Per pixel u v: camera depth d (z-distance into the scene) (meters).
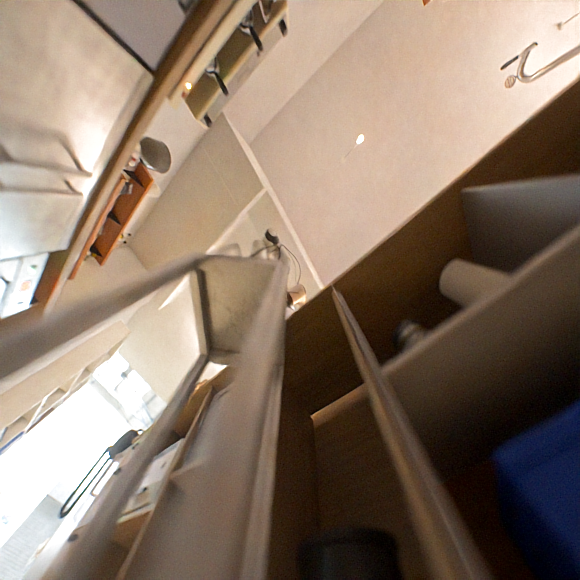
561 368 0.338
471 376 0.346
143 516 0.516
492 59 2.108
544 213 0.369
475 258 0.636
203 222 2.005
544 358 0.329
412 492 0.186
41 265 0.690
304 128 2.500
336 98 2.364
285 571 0.402
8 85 0.304
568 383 0.353
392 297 0.709
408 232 0.625
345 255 3.091
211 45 0.592
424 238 0.630
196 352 3.041
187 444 0.657
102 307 0.263
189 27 0.492
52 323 0.198
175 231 2.042
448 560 0.138
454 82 2.225
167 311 2.792
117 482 0.314
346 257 3.102
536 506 0.169
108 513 0.276
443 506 0.168
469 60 2.132
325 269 3.182
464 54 2.114
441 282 0.523
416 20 2.032
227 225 2.012
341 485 0.652
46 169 0.424
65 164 0.498
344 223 2.921
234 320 0.653
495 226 0.504
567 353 0.324
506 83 1.152
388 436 0.243
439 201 0.586
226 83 0.834
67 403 7.473
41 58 0.316
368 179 2.693
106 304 0.269
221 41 0.606
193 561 0.074
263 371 0.177
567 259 0.260
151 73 0.512
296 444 0.712
